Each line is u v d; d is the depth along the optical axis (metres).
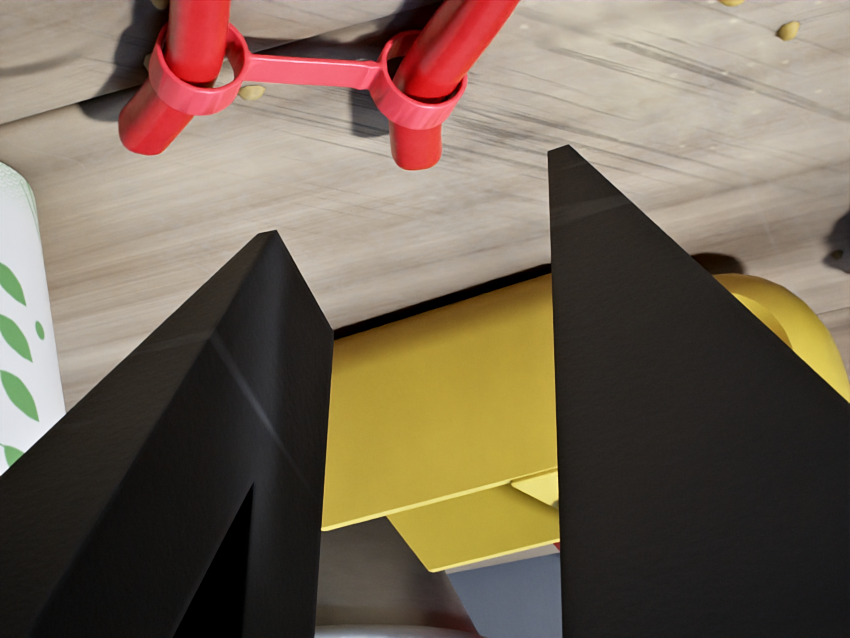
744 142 0.383
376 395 0.438
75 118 0.342
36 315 0.344
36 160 0.355
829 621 0.066
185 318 0.114
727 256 0.440
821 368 0.406
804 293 0.469
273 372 0.118
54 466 0.103
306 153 0.366
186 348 0.110
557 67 0.345
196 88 0.305
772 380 0.082
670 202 0.407
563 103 0.358
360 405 0.439
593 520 0.078
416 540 0.488
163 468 0.103
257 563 0.111
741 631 0.068
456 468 0.421
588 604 0.073
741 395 0.082
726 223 0.421
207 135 0.354
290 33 0.323
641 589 0.073
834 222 0.428
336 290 0.432
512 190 0.392
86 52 0.320
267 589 0.112
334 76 0.321
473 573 0.719
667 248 0.097
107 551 0.096
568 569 0.076
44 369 0.340
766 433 0.079
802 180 0.404
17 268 0.344
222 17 0.292
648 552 0.075
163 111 0.316
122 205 0.378
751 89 0.361
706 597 0.071
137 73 0.329
